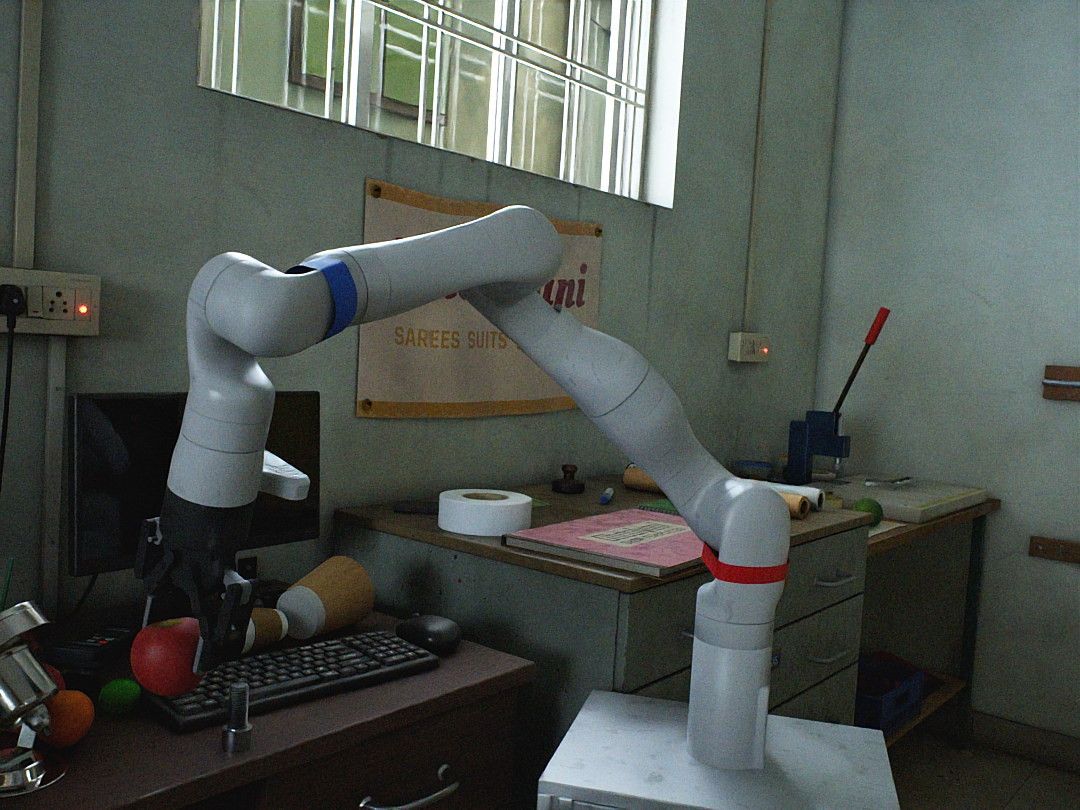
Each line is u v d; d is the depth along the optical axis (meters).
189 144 1.545
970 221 3.141
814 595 1.933
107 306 1.463
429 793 1.244
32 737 0.959
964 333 3.152
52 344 1.395
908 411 3.260
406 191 1.893
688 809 1.057
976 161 3.129
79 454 1.269
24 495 1.392
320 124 1.736
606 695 1.369
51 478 1.408
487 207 2.074
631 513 1.844
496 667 1.329
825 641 1.995
